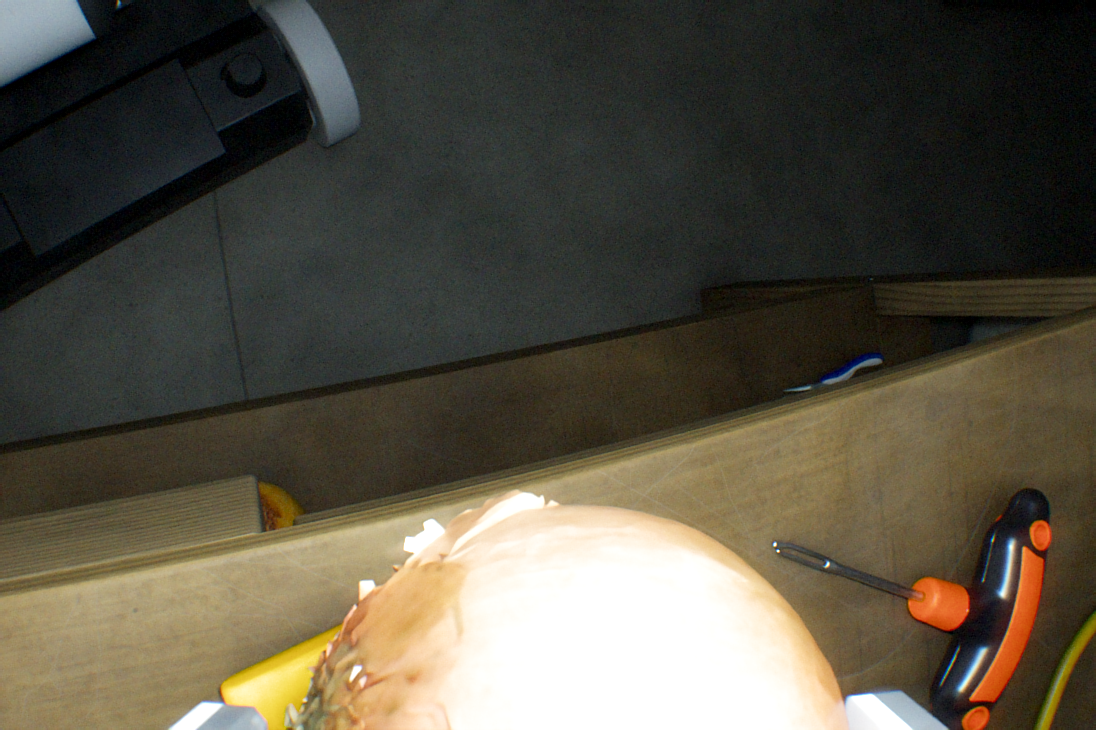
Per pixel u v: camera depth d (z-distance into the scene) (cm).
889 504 31.6
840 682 30.6
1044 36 167.6
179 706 21.8
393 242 114.4
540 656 7.9
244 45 87.4
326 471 71.8
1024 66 164.3
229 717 9.2
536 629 8.2
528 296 121.5
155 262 102.6
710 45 134.1
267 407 70.1
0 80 46.4
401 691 8.3
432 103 116.9
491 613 8.5
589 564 9.0
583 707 7.5
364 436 73.1
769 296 114.7
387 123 114.4
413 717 7.9
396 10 115.1
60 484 63.2
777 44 139.2
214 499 30.1
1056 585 35.8
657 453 27.9
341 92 94.4
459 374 76.5
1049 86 167.4
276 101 88.7
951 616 30.3
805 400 31.7
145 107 85.2
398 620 9.3
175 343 103.3
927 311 87.2
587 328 124.8
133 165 84.7
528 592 8.6
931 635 32.5
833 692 9.1
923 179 151.1
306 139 103.2
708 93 133.6
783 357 89.8
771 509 29.4
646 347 83.6
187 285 104.1
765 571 29.3
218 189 105.8
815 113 141.7
